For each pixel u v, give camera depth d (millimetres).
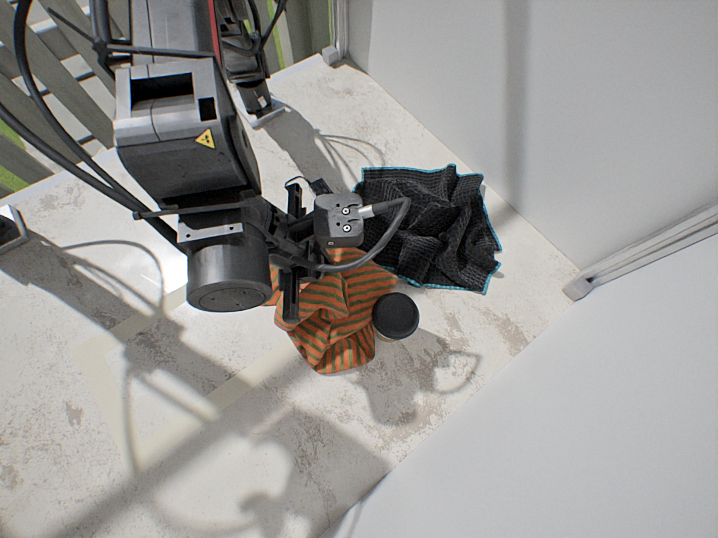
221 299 237
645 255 430
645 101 358
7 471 428
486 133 562
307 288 431
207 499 421
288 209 370
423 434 457
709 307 233
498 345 509
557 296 543
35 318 508
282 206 600
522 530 172
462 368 494
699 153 346
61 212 583
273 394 473
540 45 413
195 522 411
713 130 327
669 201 394
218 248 223
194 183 203
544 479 196
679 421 161
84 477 427
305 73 741
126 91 186
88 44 791
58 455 436
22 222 574
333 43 735
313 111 696
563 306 536
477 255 533
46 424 451
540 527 165
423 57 581
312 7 1006
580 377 281
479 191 621
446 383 485
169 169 190
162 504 418
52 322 506
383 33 629
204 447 444
